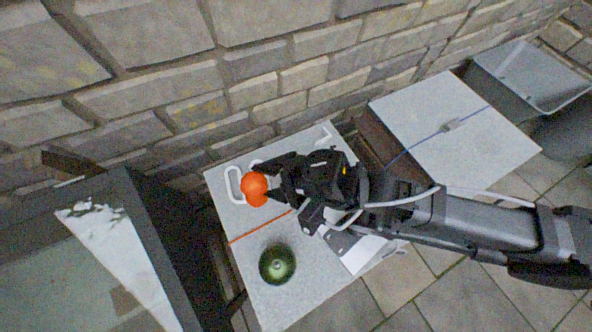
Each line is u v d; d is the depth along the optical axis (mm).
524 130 1915
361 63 879
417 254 1354
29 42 352
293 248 521
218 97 656
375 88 1138
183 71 531
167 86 542
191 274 530
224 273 1228
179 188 1023
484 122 762
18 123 449
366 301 1215
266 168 380
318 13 576
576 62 1699
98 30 381
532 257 232
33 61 374
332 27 659
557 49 1745
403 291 1252
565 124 1624
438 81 847
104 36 393
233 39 516
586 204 1611
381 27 759
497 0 990
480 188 637
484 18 1056
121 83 492
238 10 469
